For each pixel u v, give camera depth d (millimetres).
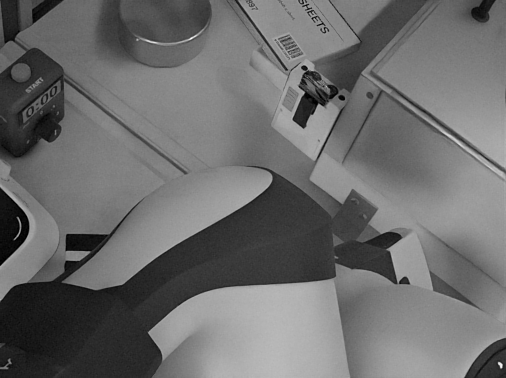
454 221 730
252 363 332
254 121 873
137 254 316
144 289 293
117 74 870
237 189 342
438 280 824
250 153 854
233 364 331
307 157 864
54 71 749
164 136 841
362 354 392
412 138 689
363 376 384
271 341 332
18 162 800
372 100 688
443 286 822
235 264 317
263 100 888
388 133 704
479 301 791
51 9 897
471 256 750
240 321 324
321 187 828
